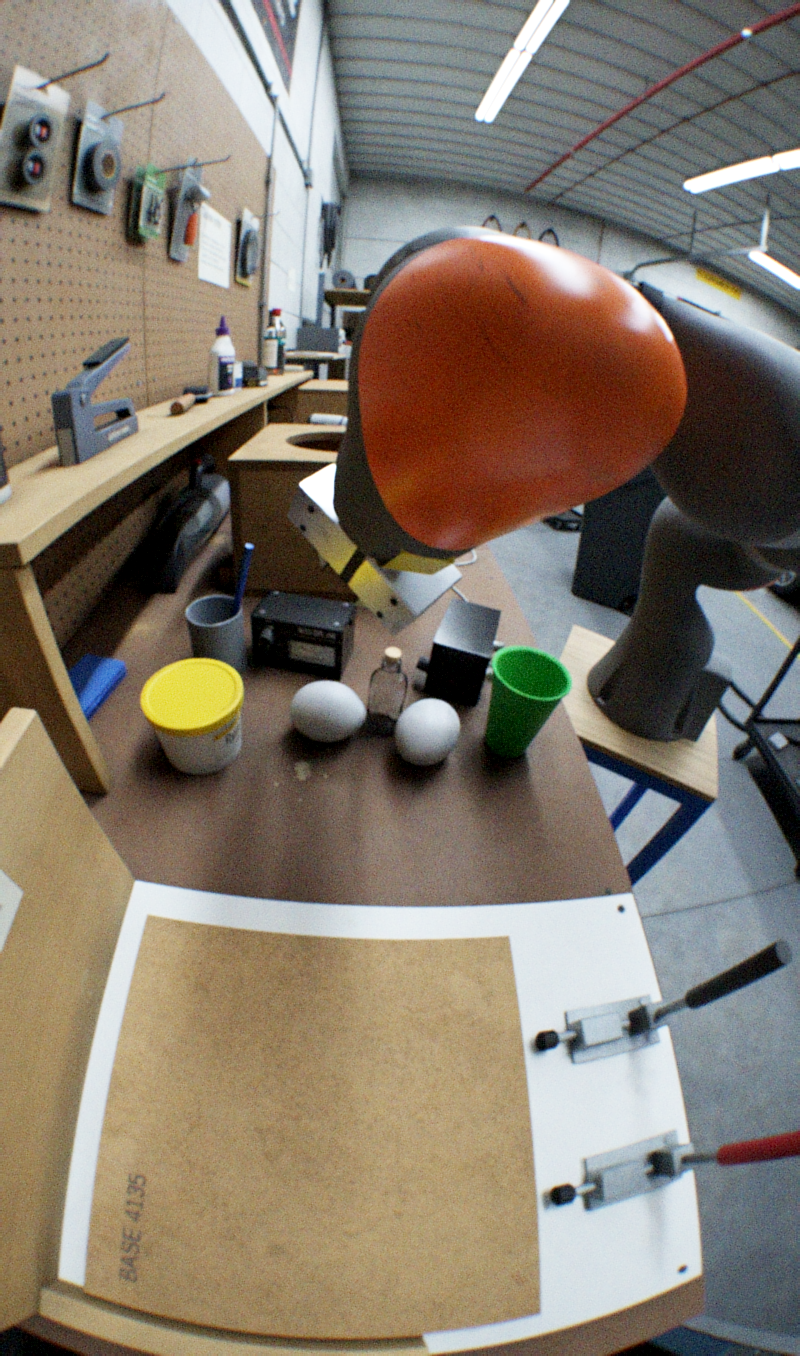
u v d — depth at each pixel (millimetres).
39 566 506
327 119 1684
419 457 165
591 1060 241
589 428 127
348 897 361
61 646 580
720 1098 662
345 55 1250
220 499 864
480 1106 212
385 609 337
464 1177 173
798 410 139
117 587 723
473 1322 85
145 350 663
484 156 2696
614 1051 242
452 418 139
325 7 725
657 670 709
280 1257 125
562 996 285
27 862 196
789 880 1176
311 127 1358
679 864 1278
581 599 2659
